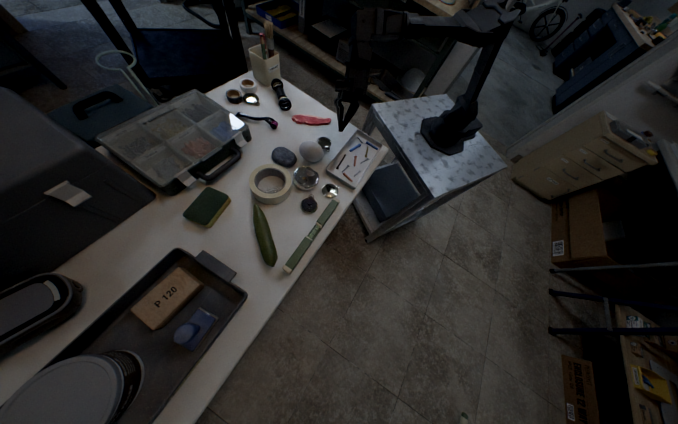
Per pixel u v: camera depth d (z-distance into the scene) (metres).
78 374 0.274
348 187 0.607
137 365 0.327
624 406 1.154
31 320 0.298
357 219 1.369
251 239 0.475
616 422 1.149
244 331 0.397
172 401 0.334
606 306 1.175
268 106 0.671
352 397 0.949
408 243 1.384
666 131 1.417
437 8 1.113
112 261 0.395
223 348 0.379
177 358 0.355
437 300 1.257
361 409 0.938
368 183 1.216
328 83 1.937
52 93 1.237
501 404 1.090
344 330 1.062
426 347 1.123
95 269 0.383
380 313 1.142
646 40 2.173
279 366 0.934
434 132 0.785
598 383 1.272
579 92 2.611
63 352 0.301
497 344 1.228
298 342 0.991
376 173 1.265
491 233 1.607
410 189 1.276
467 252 1.471
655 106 1.364
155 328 0.346
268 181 0.552
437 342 1.149
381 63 1.957
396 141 0.749
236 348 0.383
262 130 0.622
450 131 0.736
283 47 2.014
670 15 2.839
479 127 0.827
